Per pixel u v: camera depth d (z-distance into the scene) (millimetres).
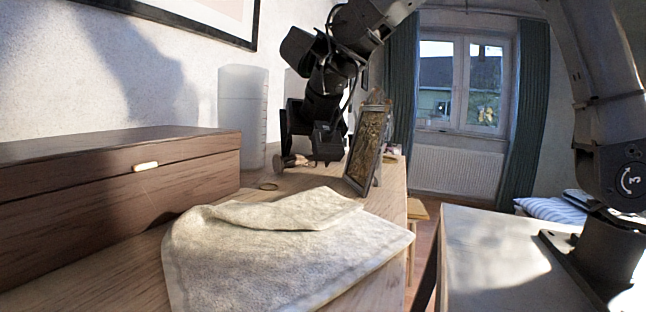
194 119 488
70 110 243
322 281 135
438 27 2269
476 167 2252
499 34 1993
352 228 208
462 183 2353
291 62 333
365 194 298
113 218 144
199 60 470
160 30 362
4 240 71
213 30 463
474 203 2402
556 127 1813
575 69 128
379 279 142
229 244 170
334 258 160
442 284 173
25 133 187
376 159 290
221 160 262
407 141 2445
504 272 162
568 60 136
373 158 296
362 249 172
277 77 793
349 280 136
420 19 2298
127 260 133
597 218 134
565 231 214
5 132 163
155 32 354
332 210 238
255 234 189
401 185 358
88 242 124
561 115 1762
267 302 114
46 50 193
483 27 1994
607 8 88
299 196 260
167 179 194
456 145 2427
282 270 144
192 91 469
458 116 2457
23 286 78
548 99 1814
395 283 136
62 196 107
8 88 159
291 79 522
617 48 90
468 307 131
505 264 173
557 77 1714
